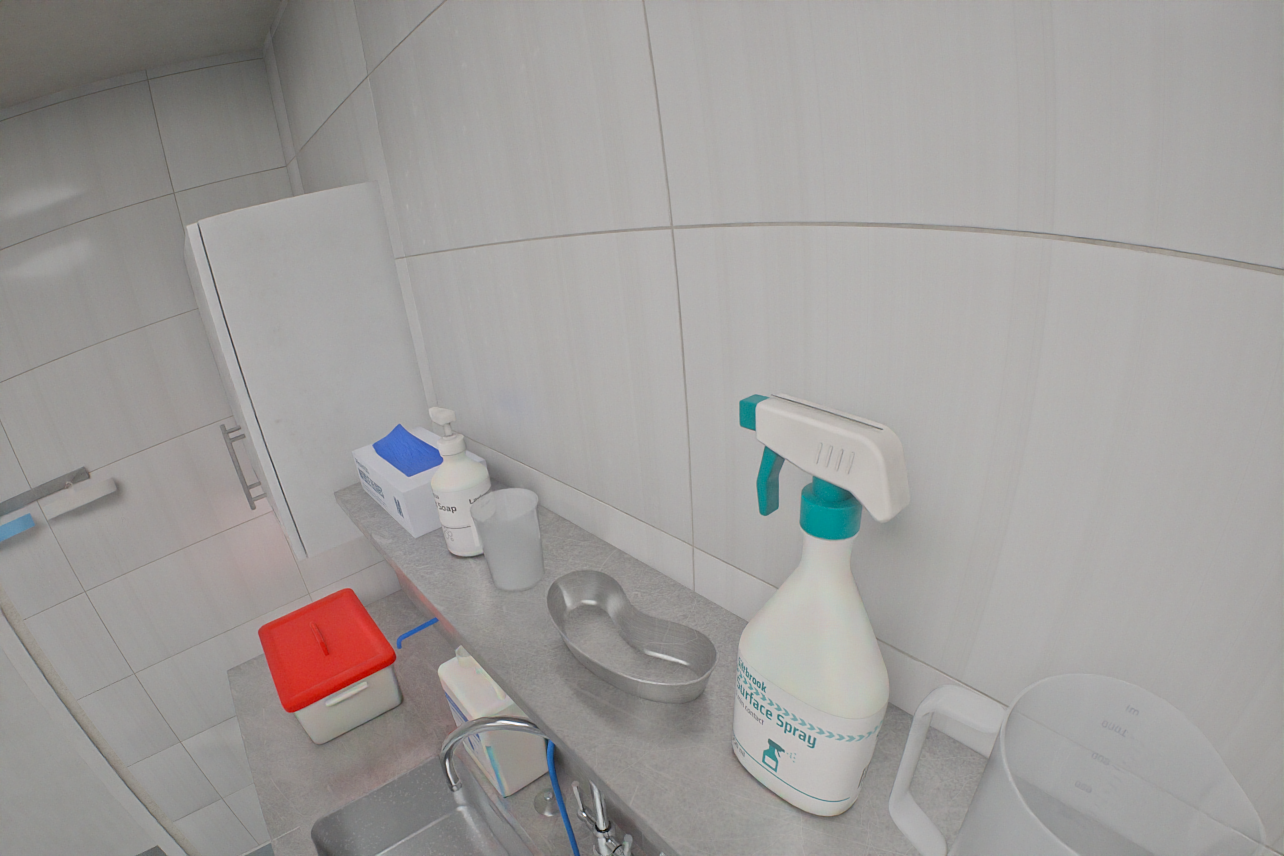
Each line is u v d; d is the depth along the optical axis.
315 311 0.894
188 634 1.575
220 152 1.212
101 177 1.076
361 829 1.226
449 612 0.637
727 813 0.374
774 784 0.373
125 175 1.107
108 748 1.517
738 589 0.543
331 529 1.038
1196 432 0.189
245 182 1.274
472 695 1.081
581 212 0.515
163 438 1.378
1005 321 0.258
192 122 1.145
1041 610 0.294
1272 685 0.175
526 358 0.706
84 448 1.266
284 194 1.339
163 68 1.053
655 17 0.348
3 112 0.884
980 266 0.258
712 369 0.465
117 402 1.282
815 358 0.377
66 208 1.056
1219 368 0.171
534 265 0.613
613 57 0.397
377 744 1.332
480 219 0.664
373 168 0.866
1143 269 0.186
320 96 0.944
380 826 1.254
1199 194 0.151
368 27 0.691
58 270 1.096
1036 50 0.181
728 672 0.492
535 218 0.576
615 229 0.488
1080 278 0.215
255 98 1.203
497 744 1.080
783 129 0.318
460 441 0.684
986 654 0.337
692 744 0.433
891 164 0.273
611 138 0.442
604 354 0.577
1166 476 0.208
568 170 0.503
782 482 0.448
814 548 0.294
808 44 0.275
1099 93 0.168
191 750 1.682
